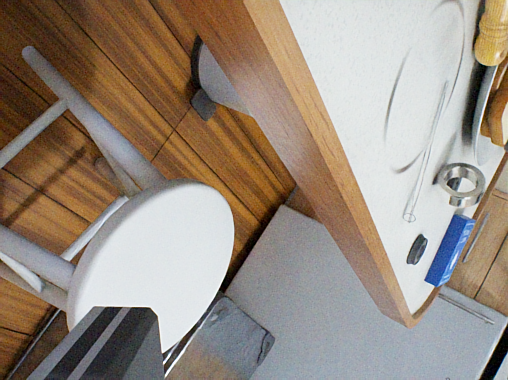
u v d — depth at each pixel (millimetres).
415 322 663
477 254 1486
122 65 1053
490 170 716
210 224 735
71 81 970
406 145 368
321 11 212
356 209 314
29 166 969
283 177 1782
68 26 916
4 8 806
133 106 1122
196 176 1398
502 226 1494
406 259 508
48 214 1051
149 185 685
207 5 176
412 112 351
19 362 1124
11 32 833
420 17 298
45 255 637
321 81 235
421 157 410
